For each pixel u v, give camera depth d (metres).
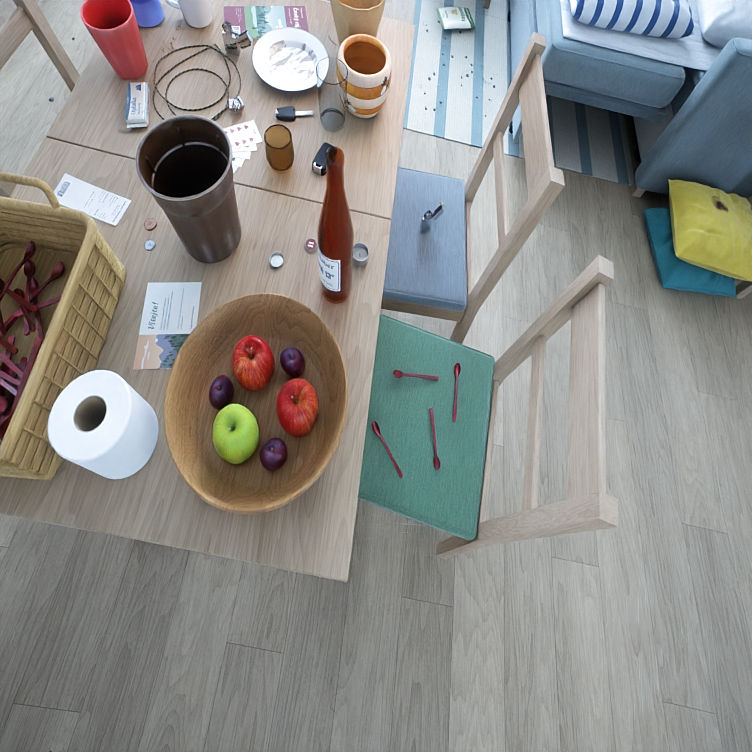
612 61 1.695
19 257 0.711
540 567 1.373
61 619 1.166
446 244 1.208
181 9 0.962
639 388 1.670
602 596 1.364
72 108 0.853
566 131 2.179
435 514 0.929
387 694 1.194
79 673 1.128
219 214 0.680
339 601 1.265
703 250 1.694
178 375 0.621
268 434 0.652
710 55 1.762
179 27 0.982
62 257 0.721
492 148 1.174
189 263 0.756
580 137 2.176
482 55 2.326
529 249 1.861
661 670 1.308
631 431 1.596
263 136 0.891
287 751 1.121
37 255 0.716
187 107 0.894
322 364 0.695
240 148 0.865
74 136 0.828
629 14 1.688
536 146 0.894
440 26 2.376
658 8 1.681
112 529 0.587
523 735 1.200
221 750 1.105
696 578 1.424
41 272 0.706
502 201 1.037
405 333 1.085
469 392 1.047
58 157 0.805
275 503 0.563
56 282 0.703
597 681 1.273
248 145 0.870
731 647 1.359
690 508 1.513
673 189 1.852
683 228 1.742
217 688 1.151
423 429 0.997
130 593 1.206
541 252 1.864
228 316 0.673
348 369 0.719
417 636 1.257
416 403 1.019
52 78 1.875
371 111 0.918
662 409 1.648
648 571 1.412
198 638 1.187
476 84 2.228
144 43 0.947
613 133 2.220
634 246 1.948
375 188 0.876
